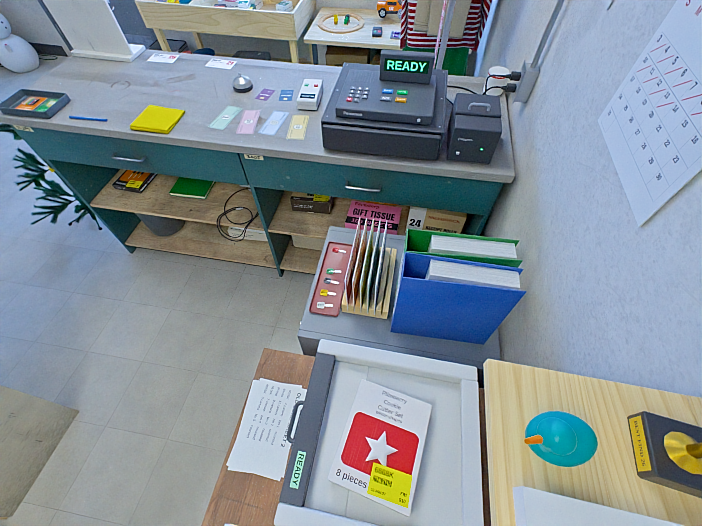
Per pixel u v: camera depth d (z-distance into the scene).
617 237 0.609
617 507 0.337
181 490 1.443
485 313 0.894
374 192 1.337
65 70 1.580
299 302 1.947
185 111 1.384
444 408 0.760
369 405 0.728
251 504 0.802
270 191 1.666
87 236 2.258
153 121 1.318
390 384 0.792
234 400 1.644
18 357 1.791
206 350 1.791
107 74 1.559
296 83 1.502
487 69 1.982
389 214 1.695
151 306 1.948
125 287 2.025
